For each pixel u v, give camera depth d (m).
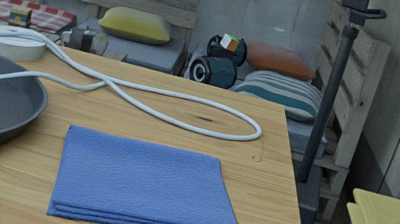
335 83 1.981
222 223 0.513
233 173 0.633
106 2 3.466
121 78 0.831
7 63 0.714
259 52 3.158
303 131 2.502
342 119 2.463
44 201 0.486
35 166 0.537
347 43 1.934
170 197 0.537
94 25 3.285
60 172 0.523
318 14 3.596
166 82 0.865
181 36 3.519
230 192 0.590
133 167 0.574
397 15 2.857
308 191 2.054
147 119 0.714
